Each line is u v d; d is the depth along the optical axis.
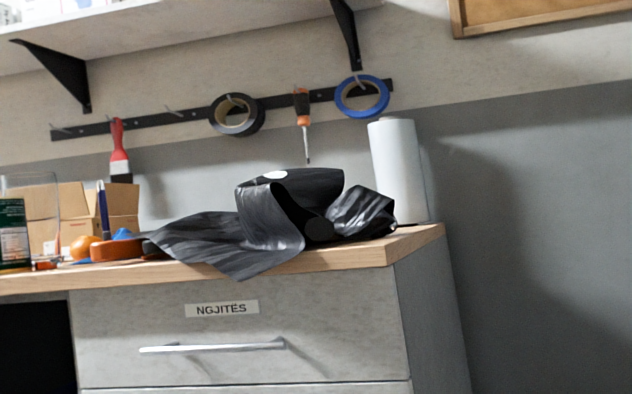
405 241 0.800
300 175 0.845
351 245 0.718
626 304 1.236
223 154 1.473
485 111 1.318
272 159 1.440
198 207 1.486
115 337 0.771
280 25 1.445
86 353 0.781
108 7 1.255
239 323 0.728
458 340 1.211
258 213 0.729
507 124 1.306
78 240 1.064
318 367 0.702
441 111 1.343
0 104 1.644
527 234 1.289
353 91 1.389
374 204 0.788
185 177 1.497
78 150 1.577
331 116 1.406
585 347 1.253
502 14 1.302
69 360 1.397
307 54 1.426
